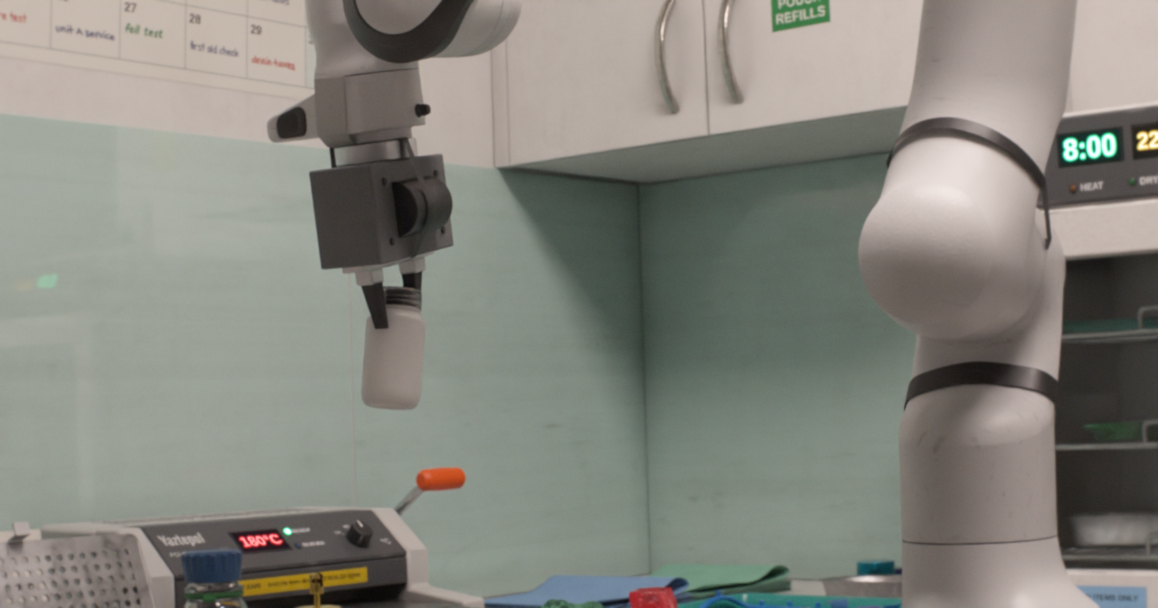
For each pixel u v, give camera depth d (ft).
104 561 4.694
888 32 6.885
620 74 7.782
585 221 8.734
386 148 4.667
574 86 7.957
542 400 8.408
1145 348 6.852
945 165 3.750
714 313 8.726
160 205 6.773
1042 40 3.840
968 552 3.816
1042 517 3.851
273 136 4.773
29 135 6.329
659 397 8.939
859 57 6.972
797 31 7.170
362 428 7.515
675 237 8.896
